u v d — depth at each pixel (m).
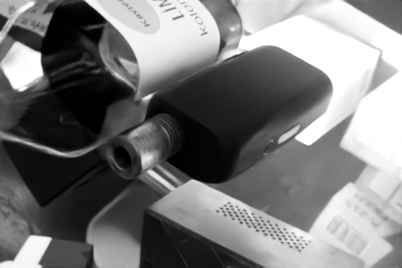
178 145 0.288
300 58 0.353
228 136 0.282
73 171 0.408
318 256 0.367
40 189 0.433
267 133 0.298
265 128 0.297
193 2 0.345
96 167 0.398
